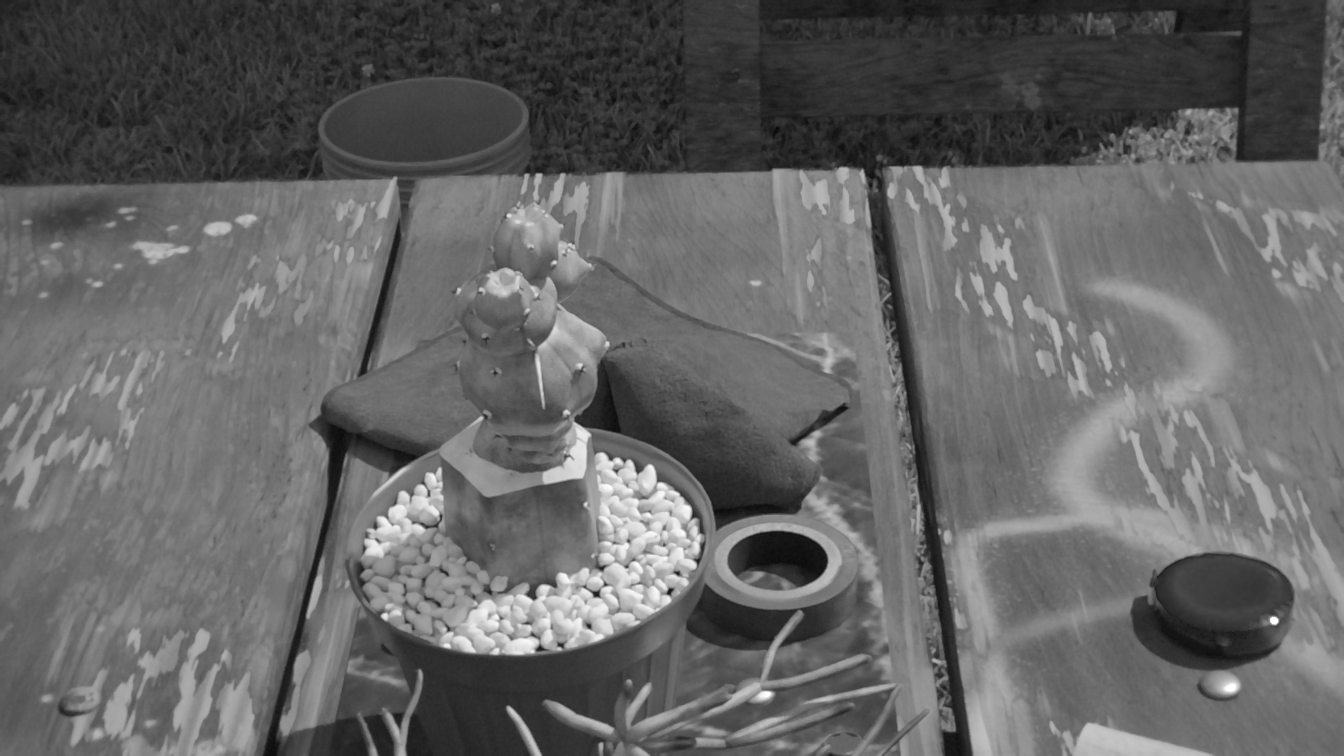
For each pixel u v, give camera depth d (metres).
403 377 0.978
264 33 3.217
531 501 0.689
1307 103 2.568
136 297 1.145
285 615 0.857
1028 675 0.804
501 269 0.585
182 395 0.987
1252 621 0.802
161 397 0.986
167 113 3.047
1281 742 0.826
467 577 0.702
